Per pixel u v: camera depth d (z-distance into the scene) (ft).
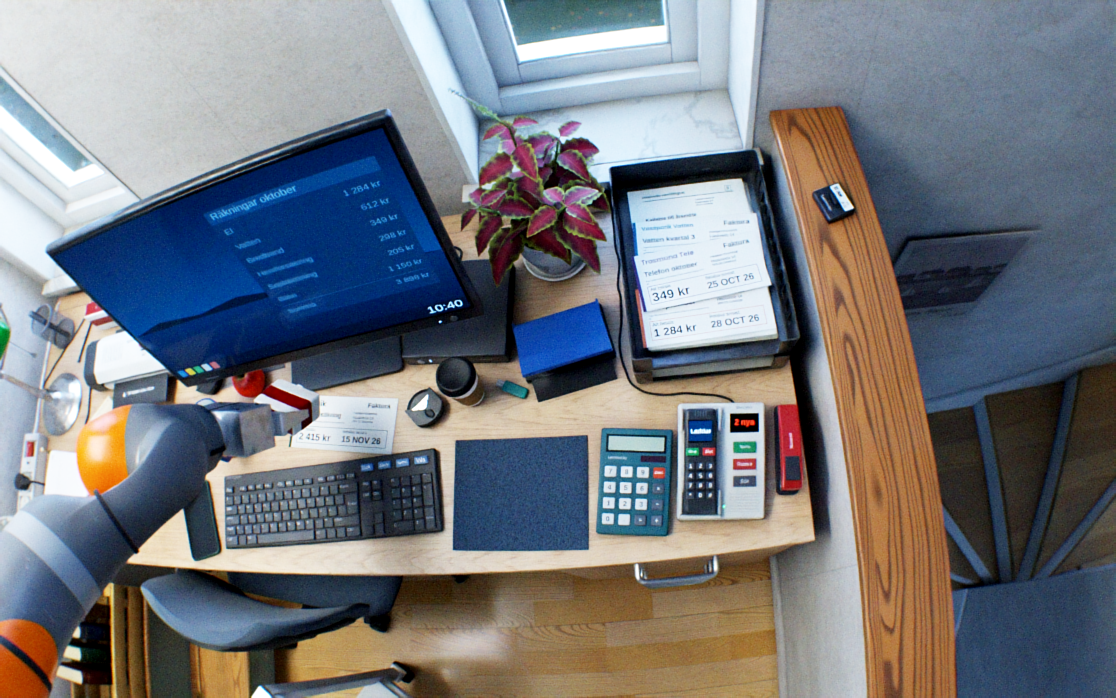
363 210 2.845
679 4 3.543
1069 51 2.839
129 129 3.242
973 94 3.312
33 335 4.567
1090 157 3.759
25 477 4.033
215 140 3.470
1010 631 8.041
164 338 3.337
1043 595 7.150
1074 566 7.167
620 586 5.594
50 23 2.389
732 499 3.318
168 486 2.229
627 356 3.777
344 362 4.018
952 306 6.175
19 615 1.561
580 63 3.991
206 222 2.731
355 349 4.036
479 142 4.226
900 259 5.144
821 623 3.645
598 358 3.752
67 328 4.659
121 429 2.247
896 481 2.749
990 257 5.136
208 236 2.802
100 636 4.139
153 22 2.584
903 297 5.898
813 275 3.174
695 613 5.398
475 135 4.180
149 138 3.348
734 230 3.645
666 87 4.079
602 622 5.505
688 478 3.309
